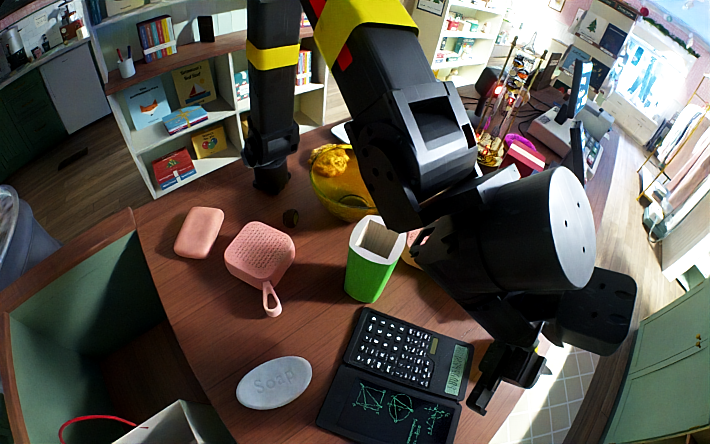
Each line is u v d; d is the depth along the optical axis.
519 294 0.174
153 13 0.949
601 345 0.116
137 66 1.002
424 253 0.187
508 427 1.018
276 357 0.324
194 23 1.149
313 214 0.472
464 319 0.388
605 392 1.114
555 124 0.772
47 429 0.199
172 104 1.394
